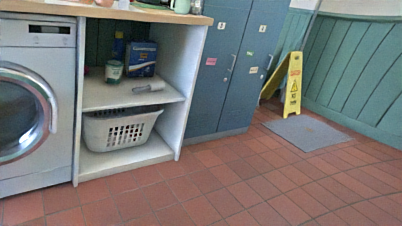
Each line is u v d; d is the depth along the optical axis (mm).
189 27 1364
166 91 1456
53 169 1197
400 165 1945
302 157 1798
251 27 1549
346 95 2387
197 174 1472
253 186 1447
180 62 1454
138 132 1503
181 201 1269
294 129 2174
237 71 1648
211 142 1807
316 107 2603
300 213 1317
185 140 1695
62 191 1222
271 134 2047
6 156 1016
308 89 2679
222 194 1354
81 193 1227
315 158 1812
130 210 1175
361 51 2285
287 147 1894
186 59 1401
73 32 986
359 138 2218
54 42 968
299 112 2505
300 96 2479
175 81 1510
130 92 1370
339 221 1330
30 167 1132
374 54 2222
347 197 1502
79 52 1003
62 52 1000
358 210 1432
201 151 1687
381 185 1679
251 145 1850
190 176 1448
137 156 1466
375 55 2218
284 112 2352
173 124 1554
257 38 1613
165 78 1612
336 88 2451
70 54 1018
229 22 1448
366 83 2268
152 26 1733
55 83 1036
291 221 1259
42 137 1051
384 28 2179
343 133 2243
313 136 2105
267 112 2444
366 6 2259
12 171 1099
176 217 1175
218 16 1392
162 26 1614
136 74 1592
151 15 1054
